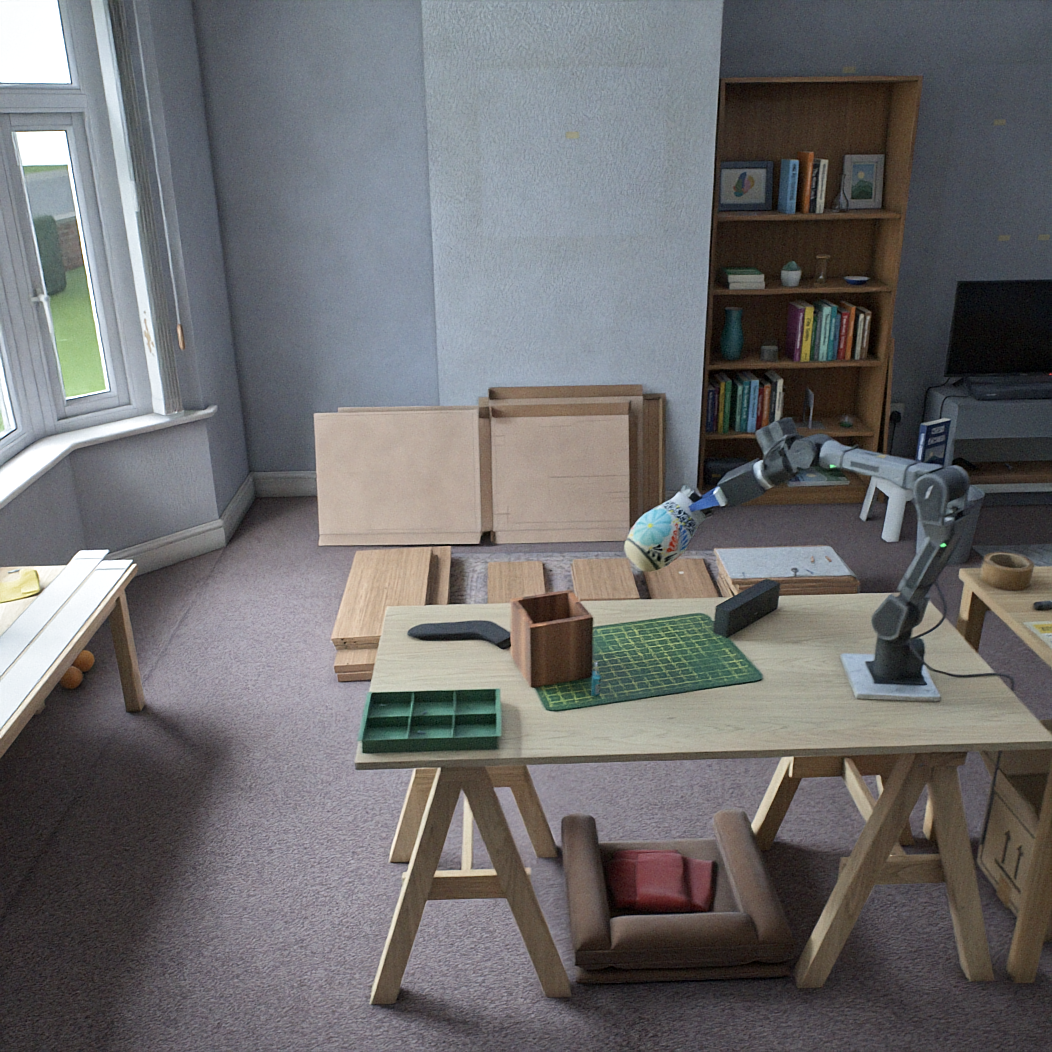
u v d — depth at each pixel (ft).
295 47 13.471
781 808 7.954
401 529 13.973
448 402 14.077
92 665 10.856
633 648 6.913
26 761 9.349
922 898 7.589
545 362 13.912
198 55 13.443
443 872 6.578
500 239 13.274
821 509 15.000
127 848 8.217
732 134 14.000
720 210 14.213
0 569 9.696
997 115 14.103
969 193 14.486
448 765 5.783
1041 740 5.868
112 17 11.187
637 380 14.054
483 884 6.578
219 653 11.189
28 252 11.649
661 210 13.208
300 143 13.921
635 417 13.980
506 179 12.995
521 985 6.877
